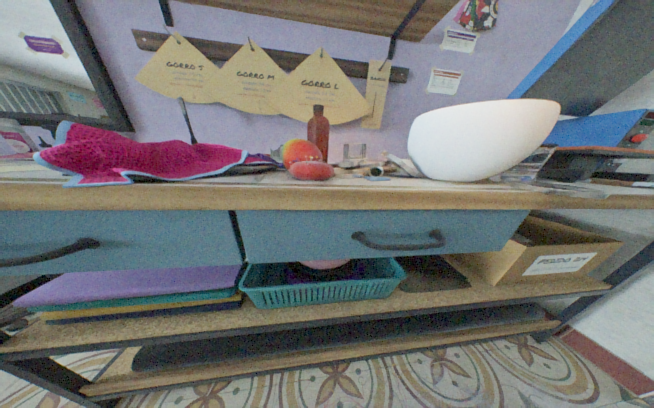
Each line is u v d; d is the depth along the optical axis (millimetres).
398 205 219
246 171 287
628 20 363
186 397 521
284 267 520
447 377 601
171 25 566
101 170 188
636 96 574
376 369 614
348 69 681
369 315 423
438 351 681
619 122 513
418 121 294
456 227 275
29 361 346
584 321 686
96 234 197
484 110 222
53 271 213
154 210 192
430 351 680
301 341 512
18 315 655
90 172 194
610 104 624
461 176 295
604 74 452
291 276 476
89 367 580
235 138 761
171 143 262
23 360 339
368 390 557
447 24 667
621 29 374
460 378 600
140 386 449
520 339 744
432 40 685
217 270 407
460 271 585
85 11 530
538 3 674
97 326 351
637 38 391
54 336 329
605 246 495
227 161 273
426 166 313
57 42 542
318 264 439
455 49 710
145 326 356
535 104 210
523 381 600
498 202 241
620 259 606
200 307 382
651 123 496
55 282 348
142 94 645
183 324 364
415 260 631
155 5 543
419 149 301
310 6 540
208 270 405
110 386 428
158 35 565
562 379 611
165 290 348
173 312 372
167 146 258
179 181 199
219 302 387
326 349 554
